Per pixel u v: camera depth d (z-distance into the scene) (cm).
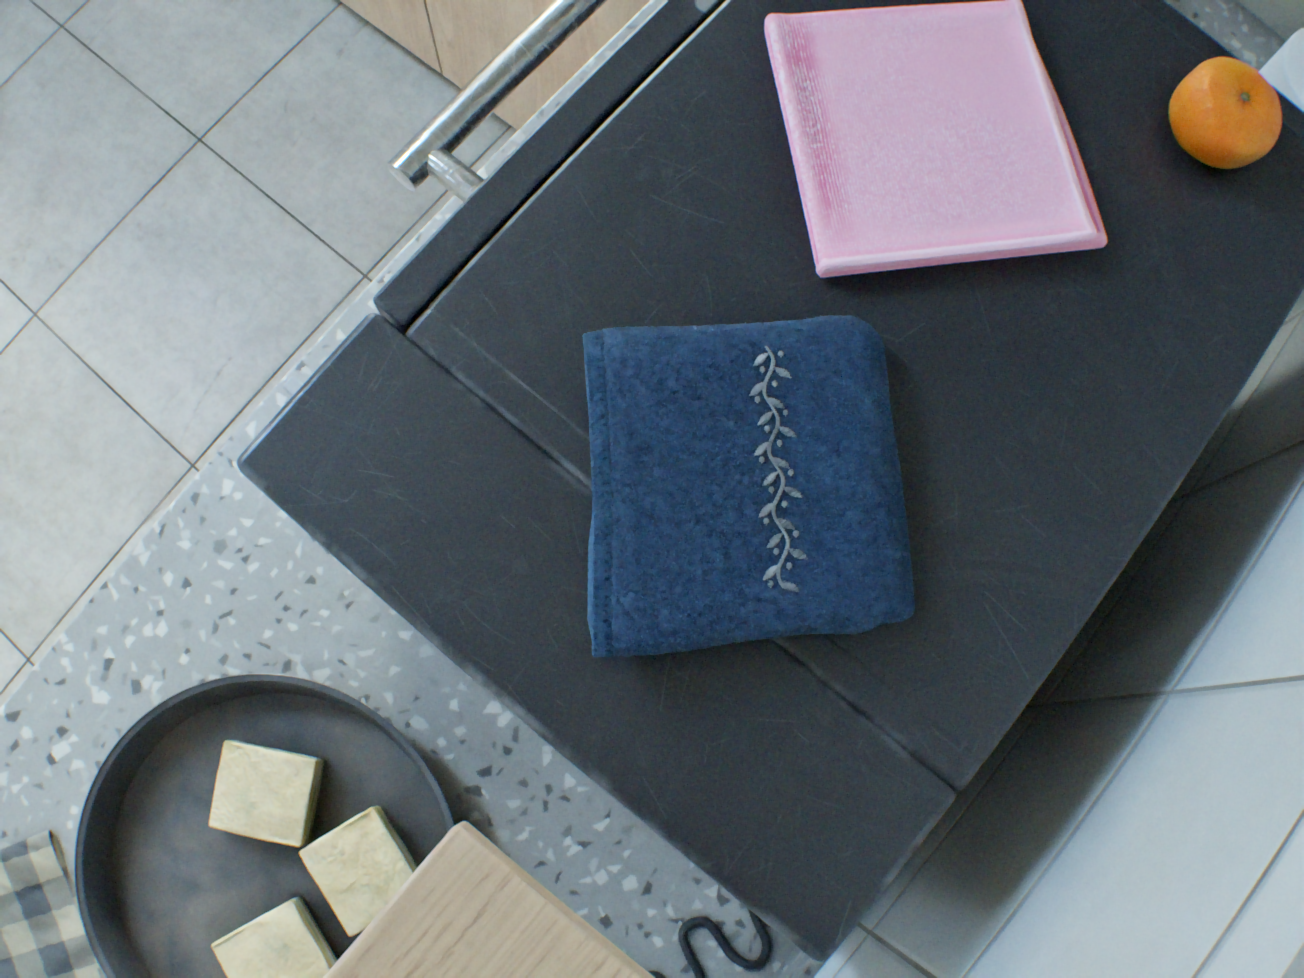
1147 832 50.9
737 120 61.2
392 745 88.2
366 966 34.4
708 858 53.6
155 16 200.9
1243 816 43.9
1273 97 57.7
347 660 89.6
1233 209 61.1
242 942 81.9
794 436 54.4
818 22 60.8
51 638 177.7
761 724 54.9
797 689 55.3
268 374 187.3
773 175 60.6
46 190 193.3
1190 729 54.8
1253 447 76.4
